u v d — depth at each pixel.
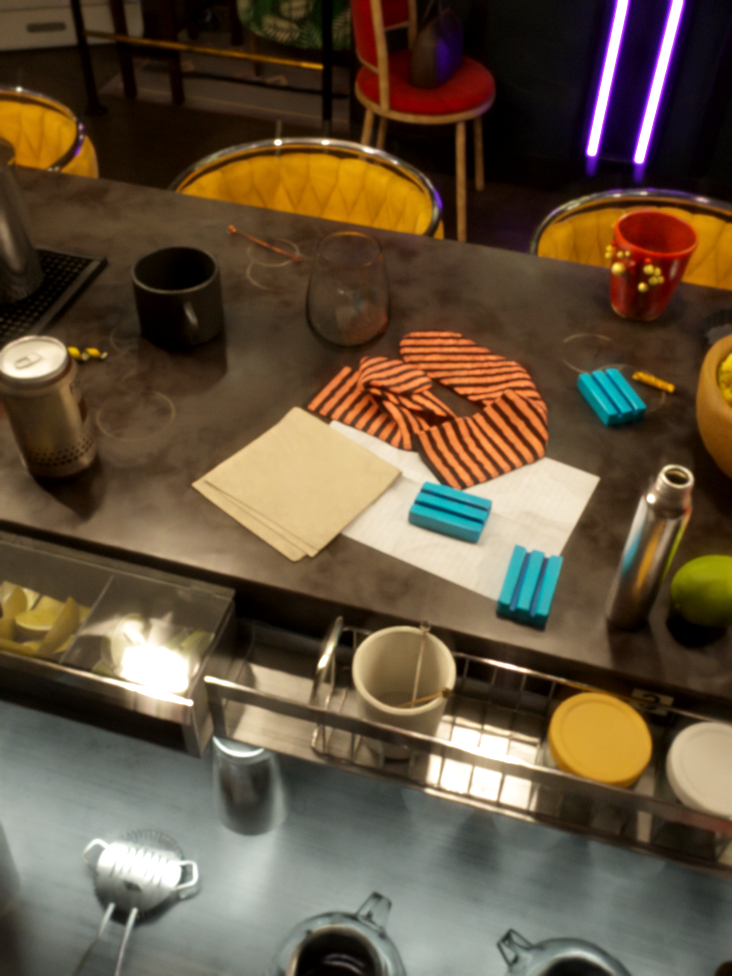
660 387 0.959
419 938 0.866
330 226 1.163
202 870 0.903
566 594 0.776
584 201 1.419
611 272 1.023
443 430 0.892
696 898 0.899
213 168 3.455
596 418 0.929
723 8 2.859
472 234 3.190
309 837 0.929
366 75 2.946
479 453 0.883
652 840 0.698
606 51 3.016
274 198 1.586
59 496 0.835
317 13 3.608
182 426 0.903
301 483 0.849
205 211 1.179
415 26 3.071
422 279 1.089
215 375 0.958
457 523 0.806
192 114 3.755
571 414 0.932
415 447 0.885
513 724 0.772
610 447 0.900
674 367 0.989
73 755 0.982
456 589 0.776
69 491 0.840
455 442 0.889
